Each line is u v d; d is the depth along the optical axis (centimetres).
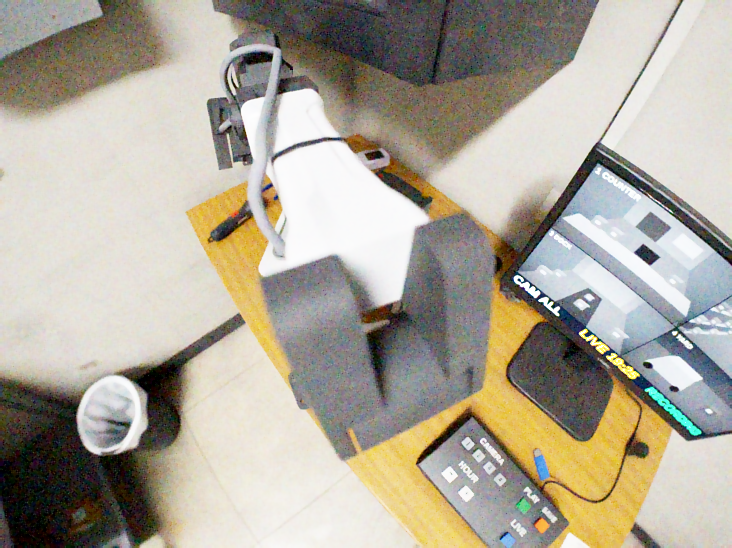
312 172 14.0
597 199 29.0
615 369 39.3
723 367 24.7
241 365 118.2
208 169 69.4
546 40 28.2
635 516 35.9
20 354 54.3
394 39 20.1
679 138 31.3
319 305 9.3
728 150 26.4
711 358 25.7
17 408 55.0
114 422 83.6
